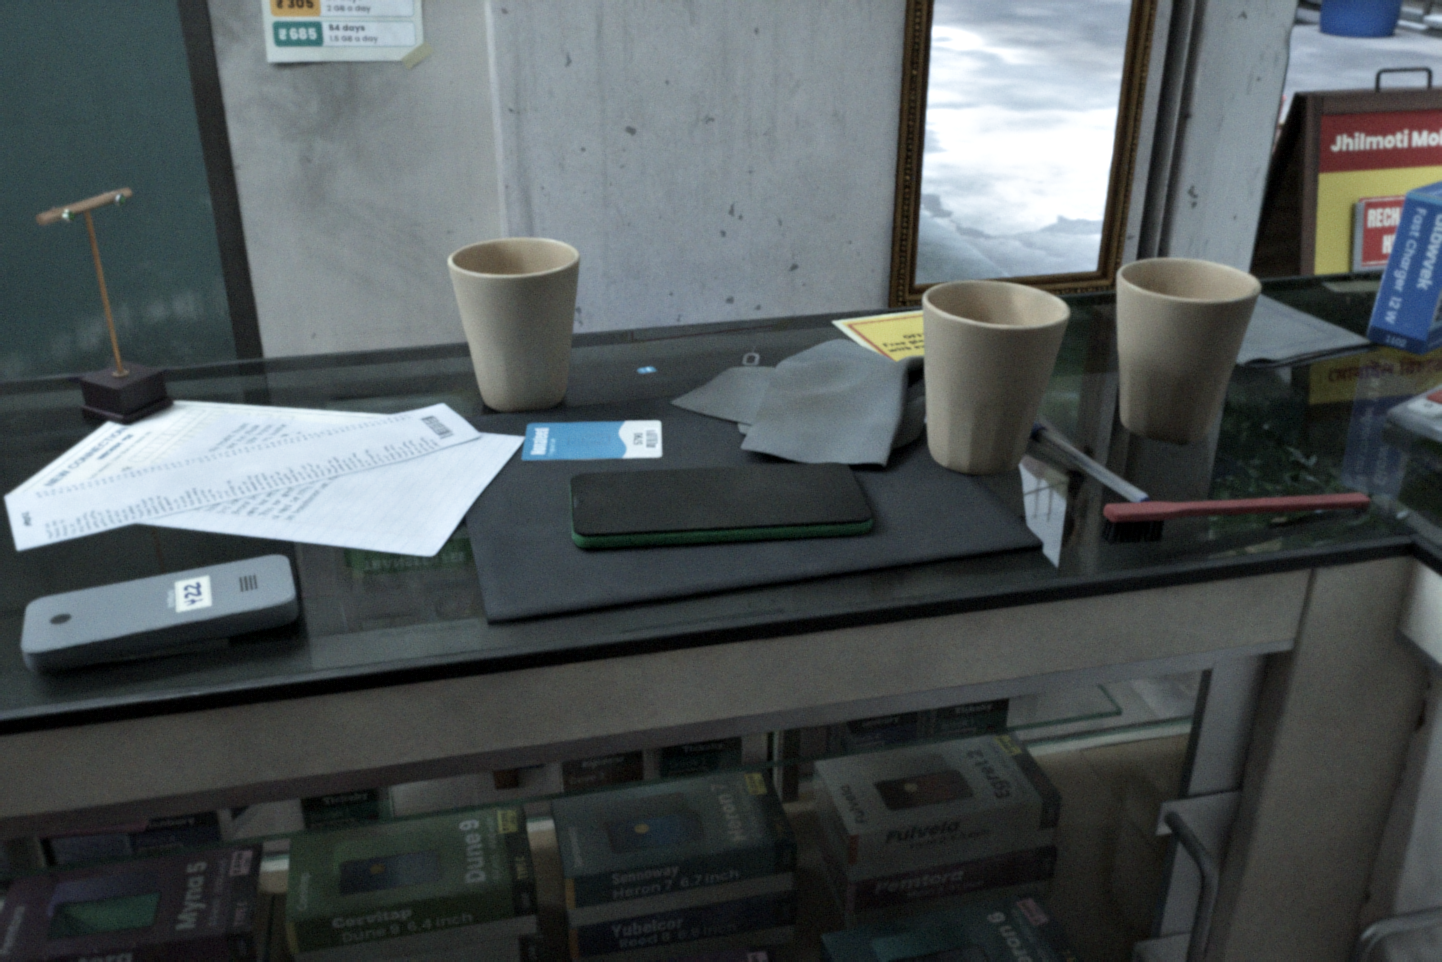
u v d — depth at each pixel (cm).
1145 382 83.5
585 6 171.8
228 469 81.6
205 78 174.4
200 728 62.7
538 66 173.7
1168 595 72.3
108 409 88.0
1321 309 107.5
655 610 67.5
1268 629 75.0
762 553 72.1
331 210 185.7
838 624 67.5
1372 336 99.7
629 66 176.3
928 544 72.9
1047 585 69.6
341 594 69.0
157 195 274.5
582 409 89.3
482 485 79.1
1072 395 92.0
